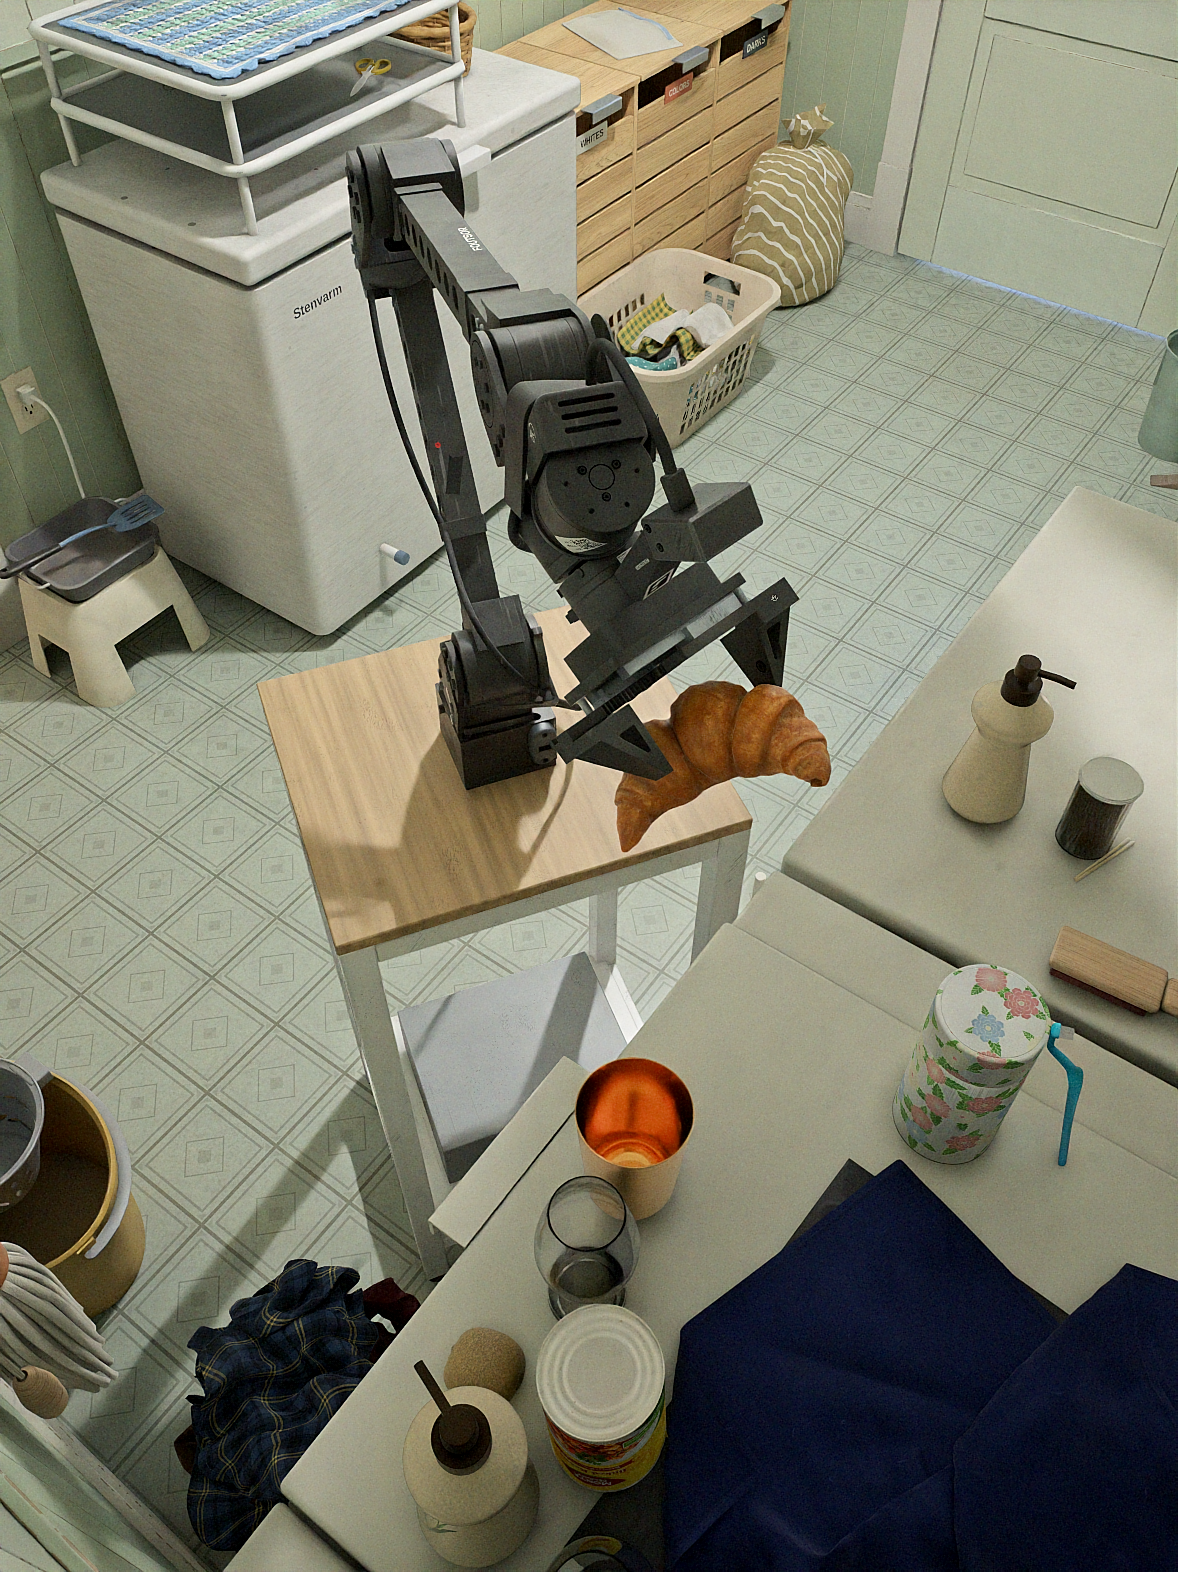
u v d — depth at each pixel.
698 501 0.609
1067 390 3.272
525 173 2.426
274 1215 1.830
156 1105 1.941
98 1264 1.640
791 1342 0.827
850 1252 0.866
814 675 2.573
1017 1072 0.812
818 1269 0.858
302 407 2.216
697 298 3.253
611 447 0.642
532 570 2.782
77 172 2.139
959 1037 0.810
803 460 3.060
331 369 2.233
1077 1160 0.917
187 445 2.405
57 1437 1.509
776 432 3.136
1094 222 3.353
